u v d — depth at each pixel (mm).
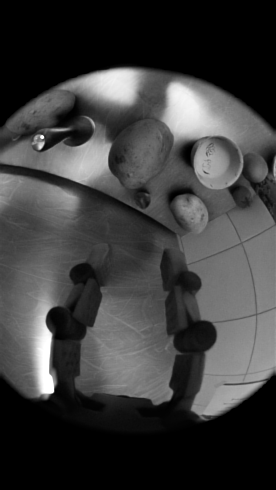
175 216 200
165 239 310
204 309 241
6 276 63
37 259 102
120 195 212
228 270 217
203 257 294
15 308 58
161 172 161
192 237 345
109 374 86
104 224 194
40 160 95
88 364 81
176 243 348
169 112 53
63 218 145
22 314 62
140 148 77
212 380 87
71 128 54
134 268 200
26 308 70
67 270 126
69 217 152
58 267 119
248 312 131
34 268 96
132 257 206
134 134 66
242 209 197
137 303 174
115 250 188
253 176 73
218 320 193
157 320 184
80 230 159
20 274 79
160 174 165
